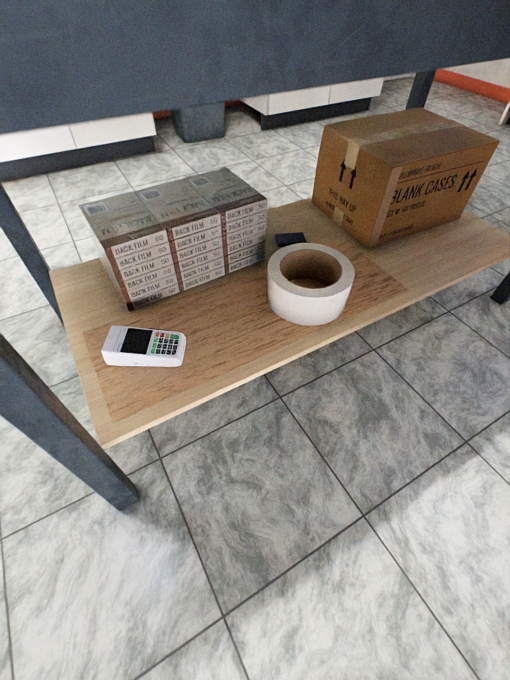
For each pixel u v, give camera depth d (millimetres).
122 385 673
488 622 619
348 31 302
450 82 2901
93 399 653
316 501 746
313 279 891
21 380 361
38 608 619
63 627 602
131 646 588
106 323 780
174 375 691
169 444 822
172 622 610
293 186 1681
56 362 970
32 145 1567
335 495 754
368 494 757
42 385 418
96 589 638
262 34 270
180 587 643
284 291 734
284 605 629
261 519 720
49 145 1599
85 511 723
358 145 877
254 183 1693
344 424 865
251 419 868
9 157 1555
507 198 1647
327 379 952
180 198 801
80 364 705
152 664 574
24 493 744
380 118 1009
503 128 2267
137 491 751
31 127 238
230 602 630
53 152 1626
